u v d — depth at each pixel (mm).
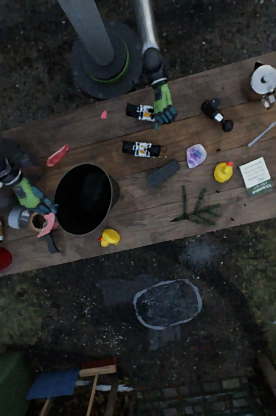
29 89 1785
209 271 1932
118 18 1652
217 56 1647
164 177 1011
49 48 1722
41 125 1076
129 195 1102
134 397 2151
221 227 1096
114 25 1619
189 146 1043
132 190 1097
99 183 1010
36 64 1749
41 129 1079
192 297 1984
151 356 2117
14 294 2112
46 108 1801
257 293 1934
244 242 1868
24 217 1143
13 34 1723
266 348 2017
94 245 1160
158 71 802
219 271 1926
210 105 894
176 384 2150
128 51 1642
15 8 1690
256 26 1595
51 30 1699
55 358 2201
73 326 2123
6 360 2094
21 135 1091
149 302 2023
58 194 843
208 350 2062
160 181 1015
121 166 1082
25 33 1716
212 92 996
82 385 2226
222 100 999
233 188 1070
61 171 1107
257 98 939
